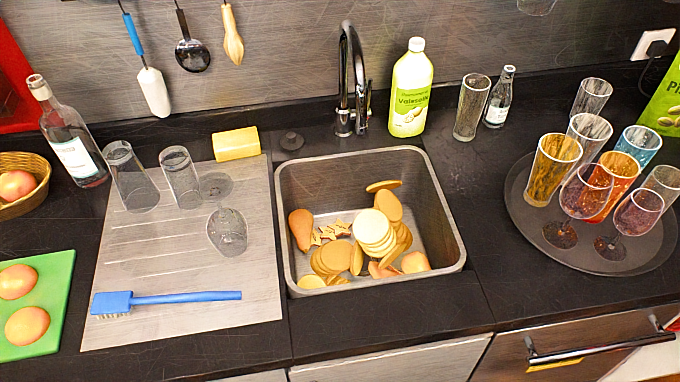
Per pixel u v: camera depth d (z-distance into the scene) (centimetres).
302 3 99.6
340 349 85.5
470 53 116.7
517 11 109.8
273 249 99.1
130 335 87.4
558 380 138.2
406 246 124.1
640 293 91.9
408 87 108.1
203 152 118.2
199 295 89.2
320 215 132.1
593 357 126.2
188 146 119.7
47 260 97.0
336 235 125.6
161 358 84.9
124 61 102.8
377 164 120.8
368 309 90.4
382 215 114.6
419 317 89.3
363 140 120.2
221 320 89.1
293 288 93.4
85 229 103.4
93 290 93.5
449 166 114.1
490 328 89.5
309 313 90.1
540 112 126.2
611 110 126.4
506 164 114.2
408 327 88.0
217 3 96.5
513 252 98.2
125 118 114.1
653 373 160.2
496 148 117.8
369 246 113.3
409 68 105.1
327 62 111.7
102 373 83.3
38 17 92.6
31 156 109.5
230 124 118.8
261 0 97.6
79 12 93.2
